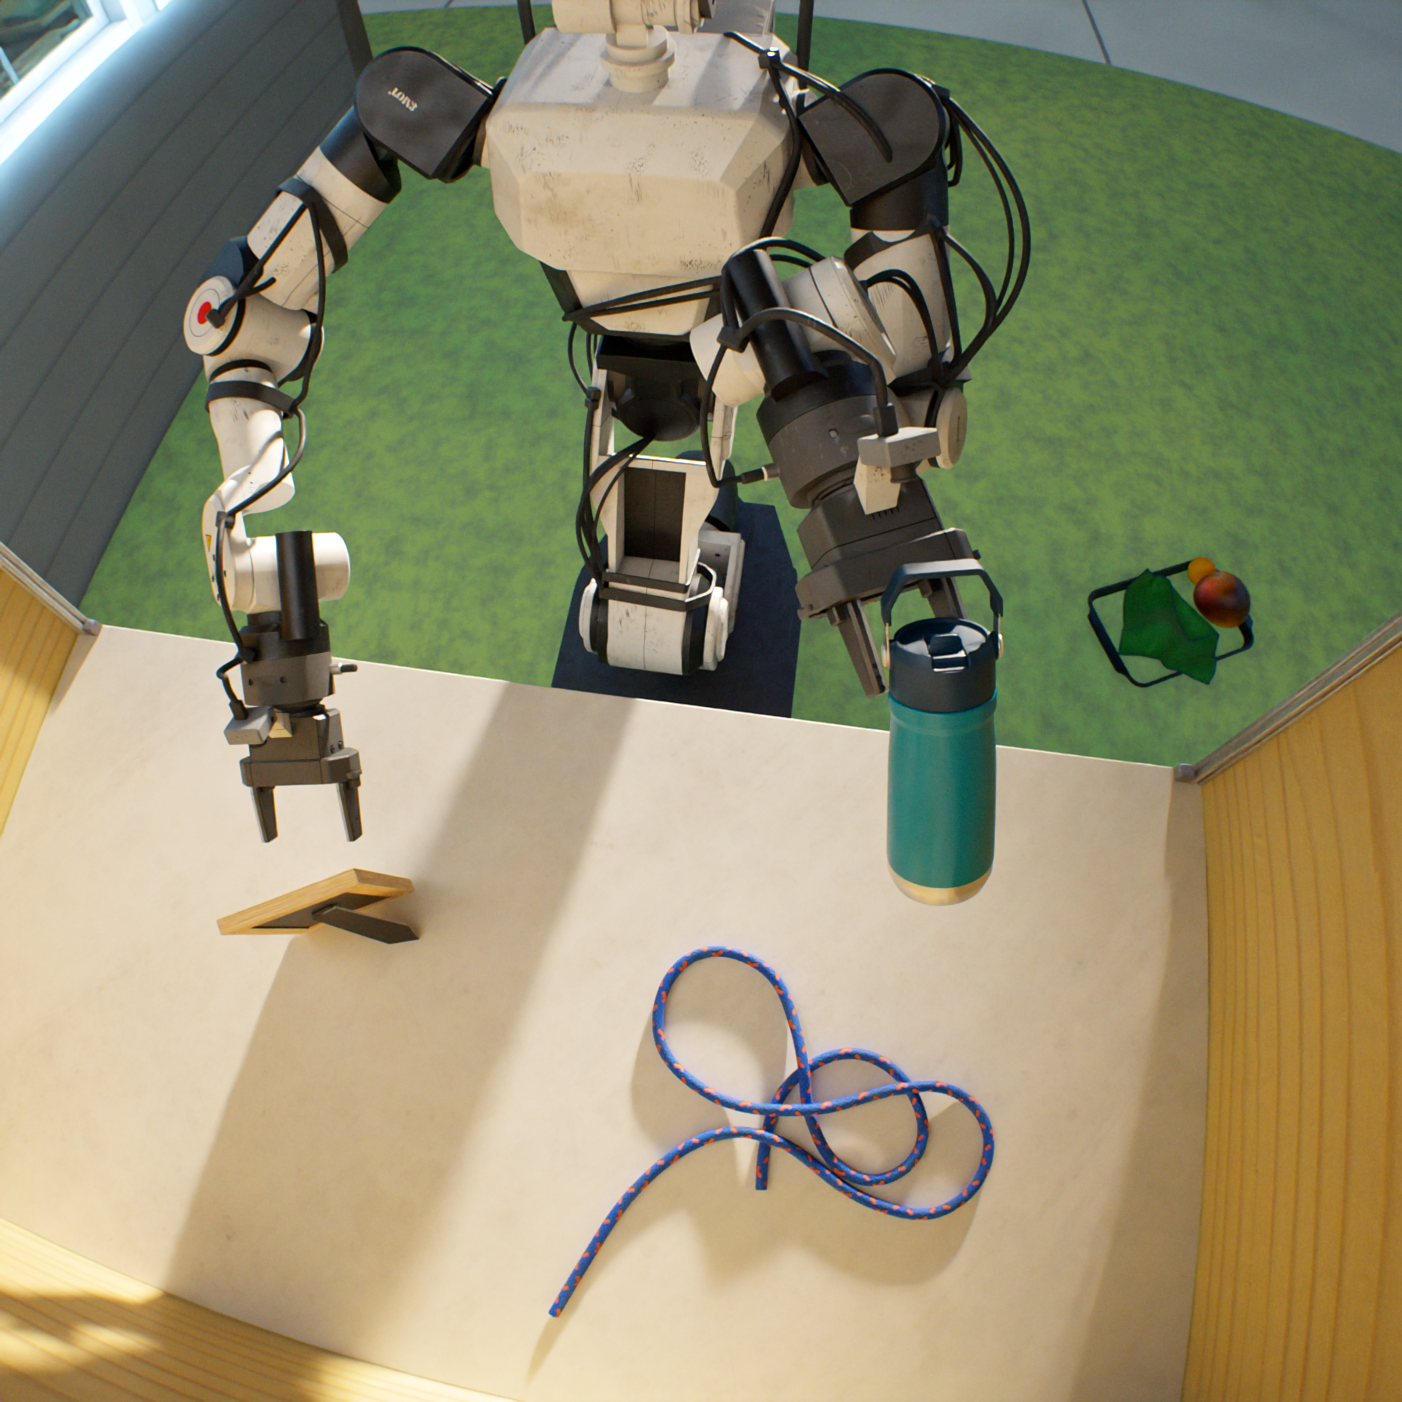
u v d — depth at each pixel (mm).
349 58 2556
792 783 969
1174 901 903
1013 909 905
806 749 985
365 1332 717
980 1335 718
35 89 1406
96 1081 812
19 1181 755
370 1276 743
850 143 640
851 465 534
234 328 718
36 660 977
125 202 1762
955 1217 771
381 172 697
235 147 2122
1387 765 624
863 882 921
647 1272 753
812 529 547
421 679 1023
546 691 1016
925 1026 855
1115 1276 735
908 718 520
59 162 1511
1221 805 907
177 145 1882
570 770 976
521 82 639
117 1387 492
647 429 1045
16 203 1429
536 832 945
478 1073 836
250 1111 810
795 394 537
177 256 2017
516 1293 742
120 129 1663
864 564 531
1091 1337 709
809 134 645
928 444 474
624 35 582
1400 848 591
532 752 985
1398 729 615
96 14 1489
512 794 964
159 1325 635
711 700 1620
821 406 532
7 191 1394
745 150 629
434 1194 782
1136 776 967
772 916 907
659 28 601
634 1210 780
